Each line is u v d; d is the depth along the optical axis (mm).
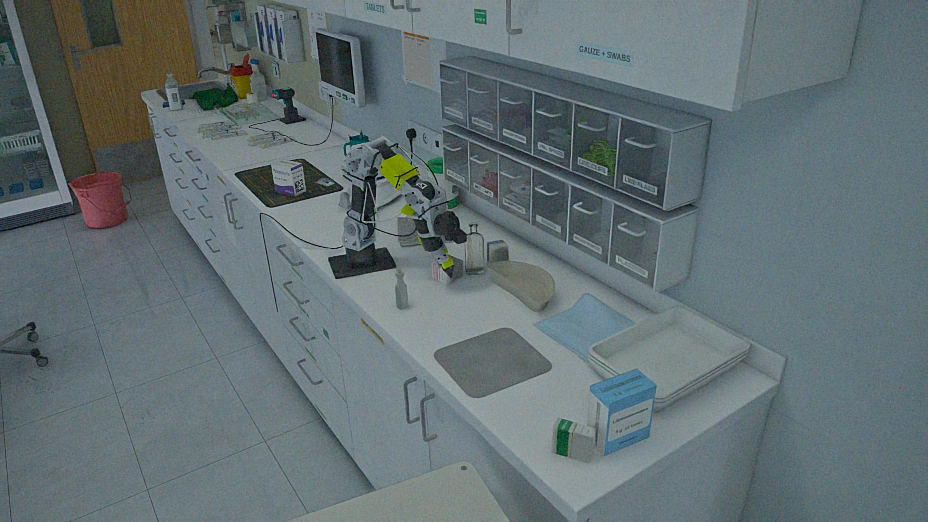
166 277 3793
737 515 1632
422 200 1679
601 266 1820
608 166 1598
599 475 1214
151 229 4388
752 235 1402
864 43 1100
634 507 1284
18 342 3228
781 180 1308
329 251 2044
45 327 3346
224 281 3494
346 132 3024
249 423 2684
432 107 2355
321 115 3222
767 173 1330
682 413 1356
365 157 1727
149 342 3212
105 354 3127
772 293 1400
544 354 1550
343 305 1950
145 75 4972
